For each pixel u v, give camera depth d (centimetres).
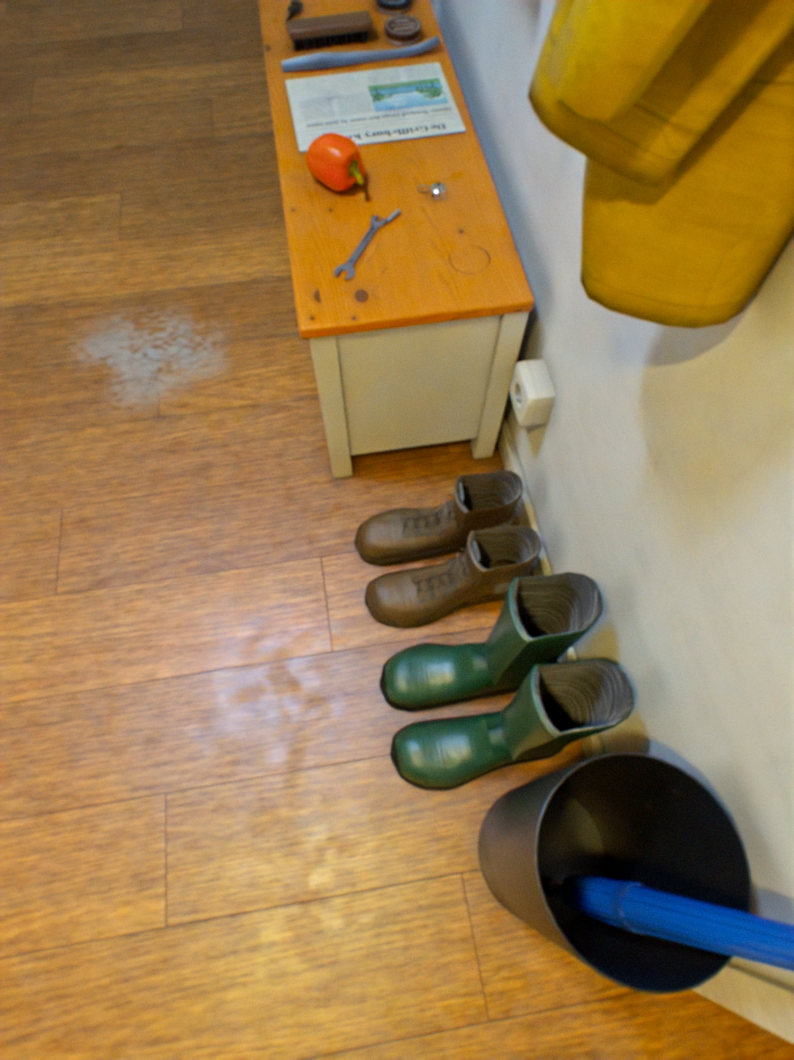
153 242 165.9
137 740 111.2
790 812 57.6
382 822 105.5
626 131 39.7
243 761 109.7
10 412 142.1
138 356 149.0
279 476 134.7
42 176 177.5
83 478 134.5
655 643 79.7
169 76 198.5
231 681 115.7
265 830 105.0
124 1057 92.0
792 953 48.3
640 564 80.6
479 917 99.6
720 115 38.9
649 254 47.8
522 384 103.9
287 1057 92.0
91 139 184.7
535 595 90.7
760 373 53.0
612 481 85.4
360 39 125.5
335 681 115.7
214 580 124.4
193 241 166.1
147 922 99.3
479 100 119.9
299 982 95.9
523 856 66.2
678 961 63.4
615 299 52.3
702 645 68.6
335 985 95.7
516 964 96.9
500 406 120.5
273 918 99.5
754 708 60.8
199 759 109.8
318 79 119.4
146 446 138.1
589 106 35.0
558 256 92.6
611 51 32.4
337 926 99.0
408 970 96.6
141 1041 92.8
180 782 108.2
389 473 135.1
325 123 113.5
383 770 109.1
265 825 105.3
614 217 47.4
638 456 76.9
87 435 139.3
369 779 108.4
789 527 52.2
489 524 118.7
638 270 49.2
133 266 162.1
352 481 134.2
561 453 103.5
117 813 106.1
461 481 115.2
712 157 40.8
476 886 101.4
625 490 81.8
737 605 61.1
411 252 99.8
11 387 145.1
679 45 35.3
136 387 145.1
